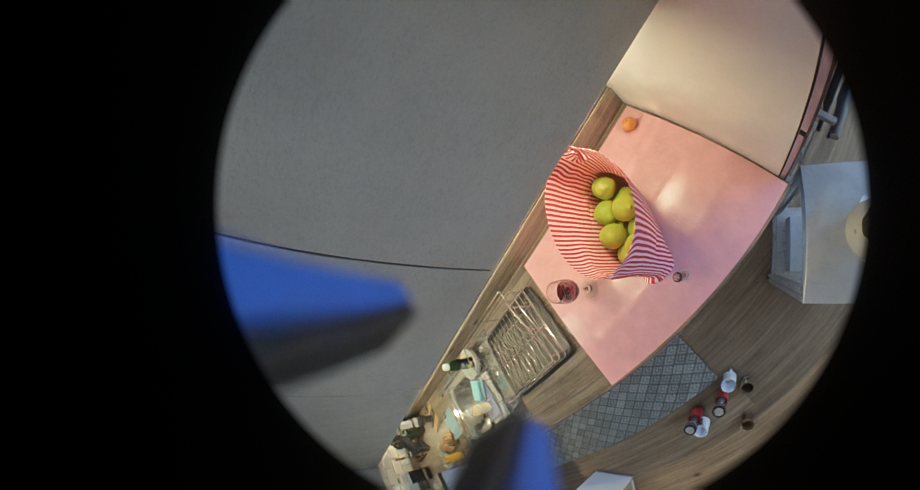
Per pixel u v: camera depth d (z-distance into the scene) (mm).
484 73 182
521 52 186
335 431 390
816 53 121
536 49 191
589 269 487
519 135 235
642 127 732
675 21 253
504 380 939
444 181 219
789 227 767
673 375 1148
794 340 728
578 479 1263
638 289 639
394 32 127
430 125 183
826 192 379
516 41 178
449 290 307
